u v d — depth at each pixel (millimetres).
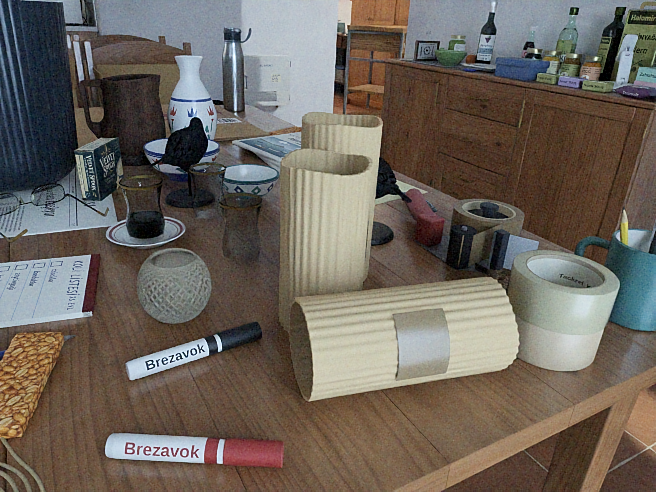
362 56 6103
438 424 433
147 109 1045
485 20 2707
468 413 446
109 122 1041
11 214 807
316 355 407
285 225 499
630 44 1847
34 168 866
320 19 4157
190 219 823
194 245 734
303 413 437
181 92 1086
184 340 525
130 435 383
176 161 839
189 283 528
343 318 423
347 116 630
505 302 463
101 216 817
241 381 471
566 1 2292
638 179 1764
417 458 398
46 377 448
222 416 430
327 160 541
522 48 2535
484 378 491
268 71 3983
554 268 550
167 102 2122
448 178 2548
